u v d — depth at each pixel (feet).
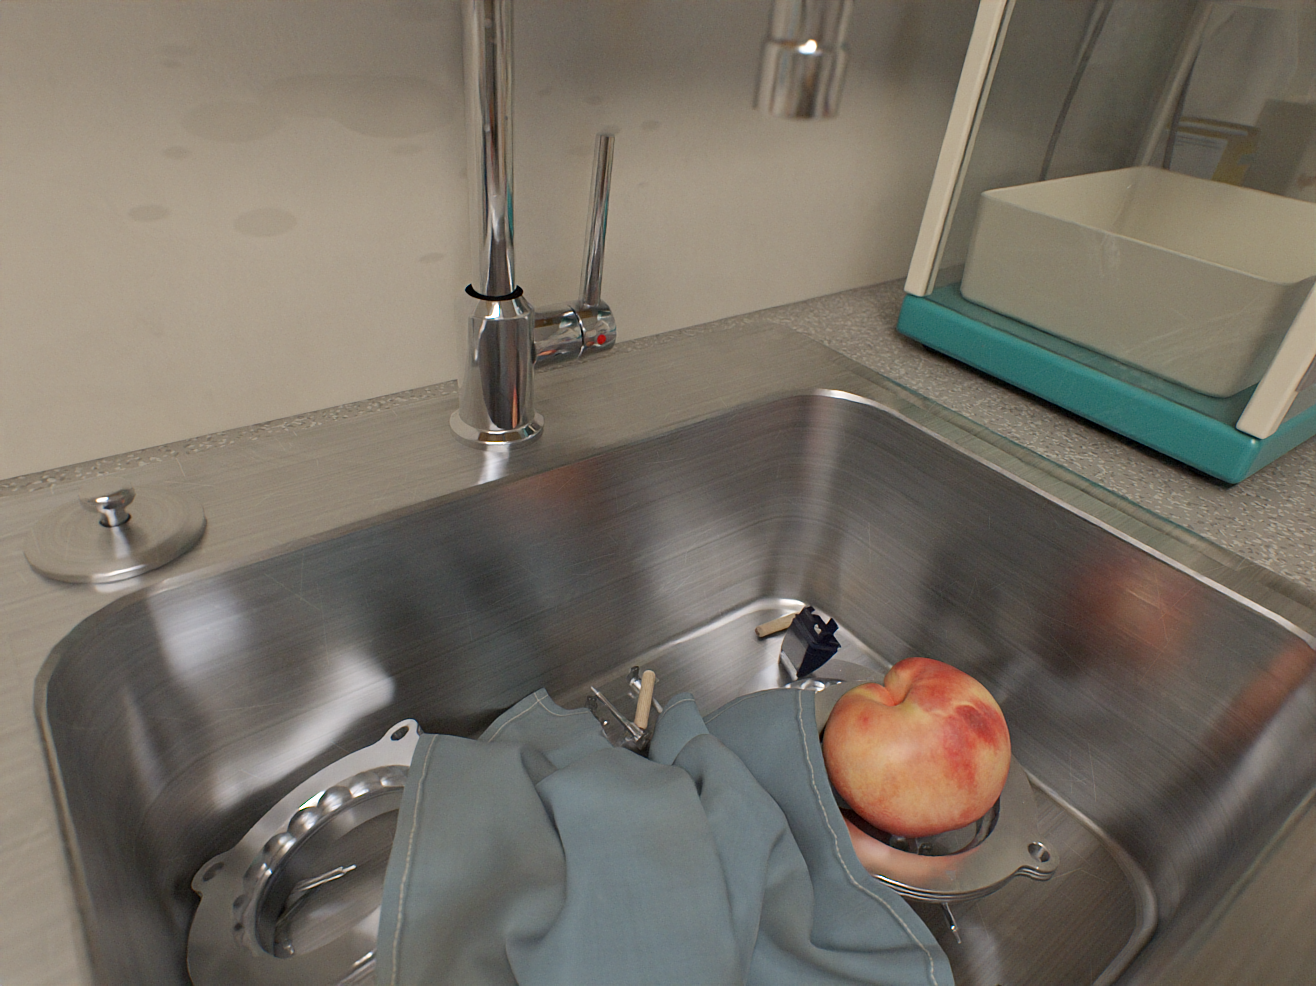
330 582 1.326
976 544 1.706
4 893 0.804
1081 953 1.435
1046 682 1.654
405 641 1.470
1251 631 1.353
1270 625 1.330
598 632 1.782
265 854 1.330
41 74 1.142
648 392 1.770
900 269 2.548
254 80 1.290
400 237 1.546
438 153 1.514
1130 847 1.590
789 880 1.368
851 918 1.351
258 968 1.121
